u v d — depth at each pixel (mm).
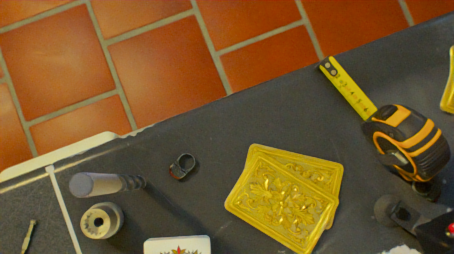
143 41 1270
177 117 444
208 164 435
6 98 1249
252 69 1266
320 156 438
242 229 429
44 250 425
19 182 432
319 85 445
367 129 422
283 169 431
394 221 414
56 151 465
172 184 433
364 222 432
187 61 1266
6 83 1254
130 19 1276
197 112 443
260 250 428
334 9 1288
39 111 1246
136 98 1253
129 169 434
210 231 429
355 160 438
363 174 436
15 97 1251
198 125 439
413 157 377
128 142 437
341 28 1282
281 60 1270
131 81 1258
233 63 1267
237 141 438
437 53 450
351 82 434
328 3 1289
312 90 444
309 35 1280
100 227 394
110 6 1279
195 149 437
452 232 373
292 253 428
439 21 455
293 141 439
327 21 1284
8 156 1232
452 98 441
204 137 438
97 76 1258
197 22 1279
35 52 1263
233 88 1260
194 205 431
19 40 1266
